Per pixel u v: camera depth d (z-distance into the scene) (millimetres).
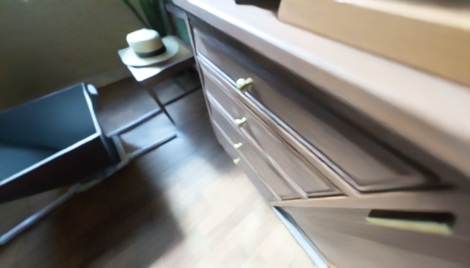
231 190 781
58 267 610
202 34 286
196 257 622
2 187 460
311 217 385
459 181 93
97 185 808
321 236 387
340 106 131
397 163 121
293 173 278
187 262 613
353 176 162
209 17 208
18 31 871
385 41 106
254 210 724
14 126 661
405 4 172
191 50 824
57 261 621
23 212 735
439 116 79
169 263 612
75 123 797
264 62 182
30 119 682
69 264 615
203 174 836
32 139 719
